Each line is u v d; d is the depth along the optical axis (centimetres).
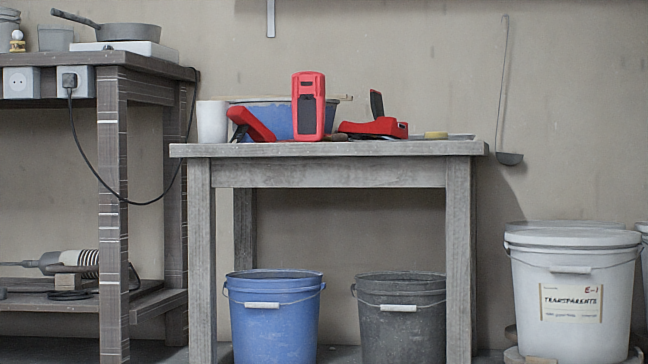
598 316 226.6
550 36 290.4
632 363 230.1
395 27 298.9
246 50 307.8
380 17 299.7
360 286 259.2
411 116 298.7
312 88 248.2
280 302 258.6
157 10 313.0
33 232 323.0
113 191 252.2
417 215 299.1
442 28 296.2
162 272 315.0
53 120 320.6
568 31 289.4
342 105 302.6
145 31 288.4
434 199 298.0
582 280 225.6
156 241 315.1
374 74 300.5
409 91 298.6
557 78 290.3
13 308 260.3
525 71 292.0
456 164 241.4
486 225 295.3
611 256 226.0
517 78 292.5
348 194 302.9
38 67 258.0
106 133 254.1
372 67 300.5
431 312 253.5
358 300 261.9
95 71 256.4
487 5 293.6
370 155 242.0
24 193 323.2
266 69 306.8
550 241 225.8
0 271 325.5
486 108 294.4
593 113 288.6
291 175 251.4
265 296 258.4
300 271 281.9
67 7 318.7
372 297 255.2
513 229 268.0
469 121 295.4
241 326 262.6
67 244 320.8
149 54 279.4
